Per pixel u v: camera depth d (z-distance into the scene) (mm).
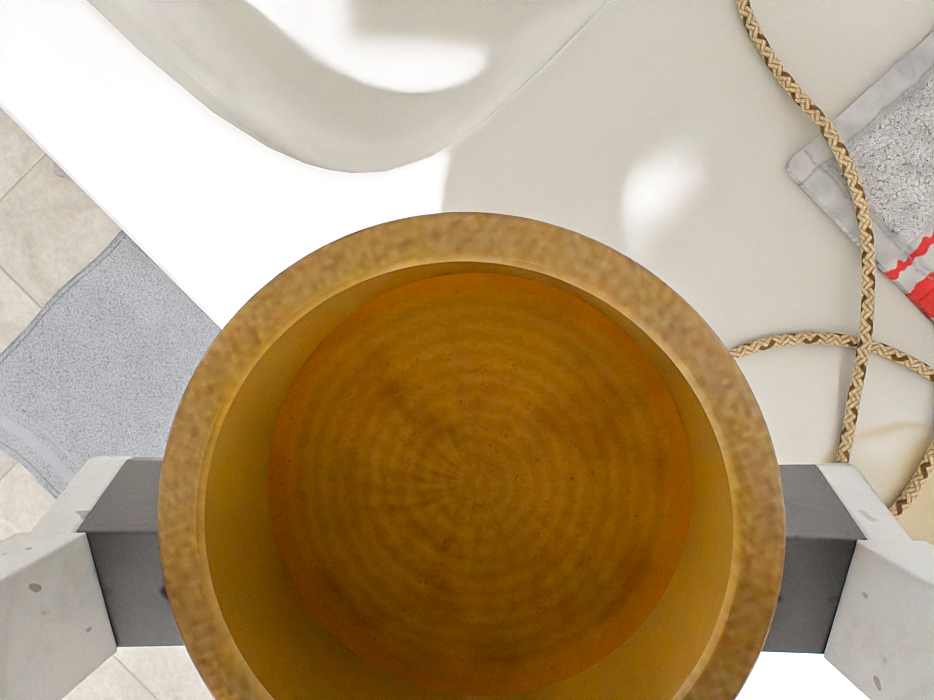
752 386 309
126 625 92
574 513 104
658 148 308
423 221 81
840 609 89
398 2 441
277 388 98
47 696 86
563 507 104
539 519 104
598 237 309
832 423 309
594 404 103
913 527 308
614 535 103
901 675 84
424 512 105
